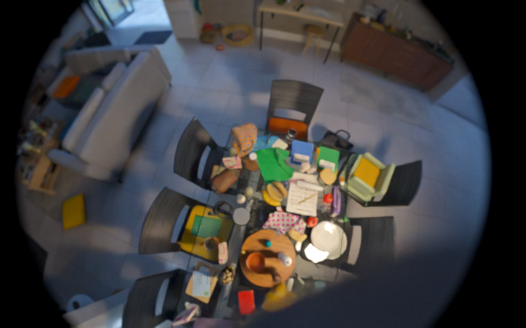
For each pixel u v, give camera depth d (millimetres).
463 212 1798
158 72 2004
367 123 2261
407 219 1800
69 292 1441
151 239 1000
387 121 2288
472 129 2347
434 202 1864
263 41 2862
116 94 1506
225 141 2135
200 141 1357
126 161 2039
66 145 1216
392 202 1150
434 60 1890
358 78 2573
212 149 1559
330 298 55
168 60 2696
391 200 1182
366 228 1175
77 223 1646
